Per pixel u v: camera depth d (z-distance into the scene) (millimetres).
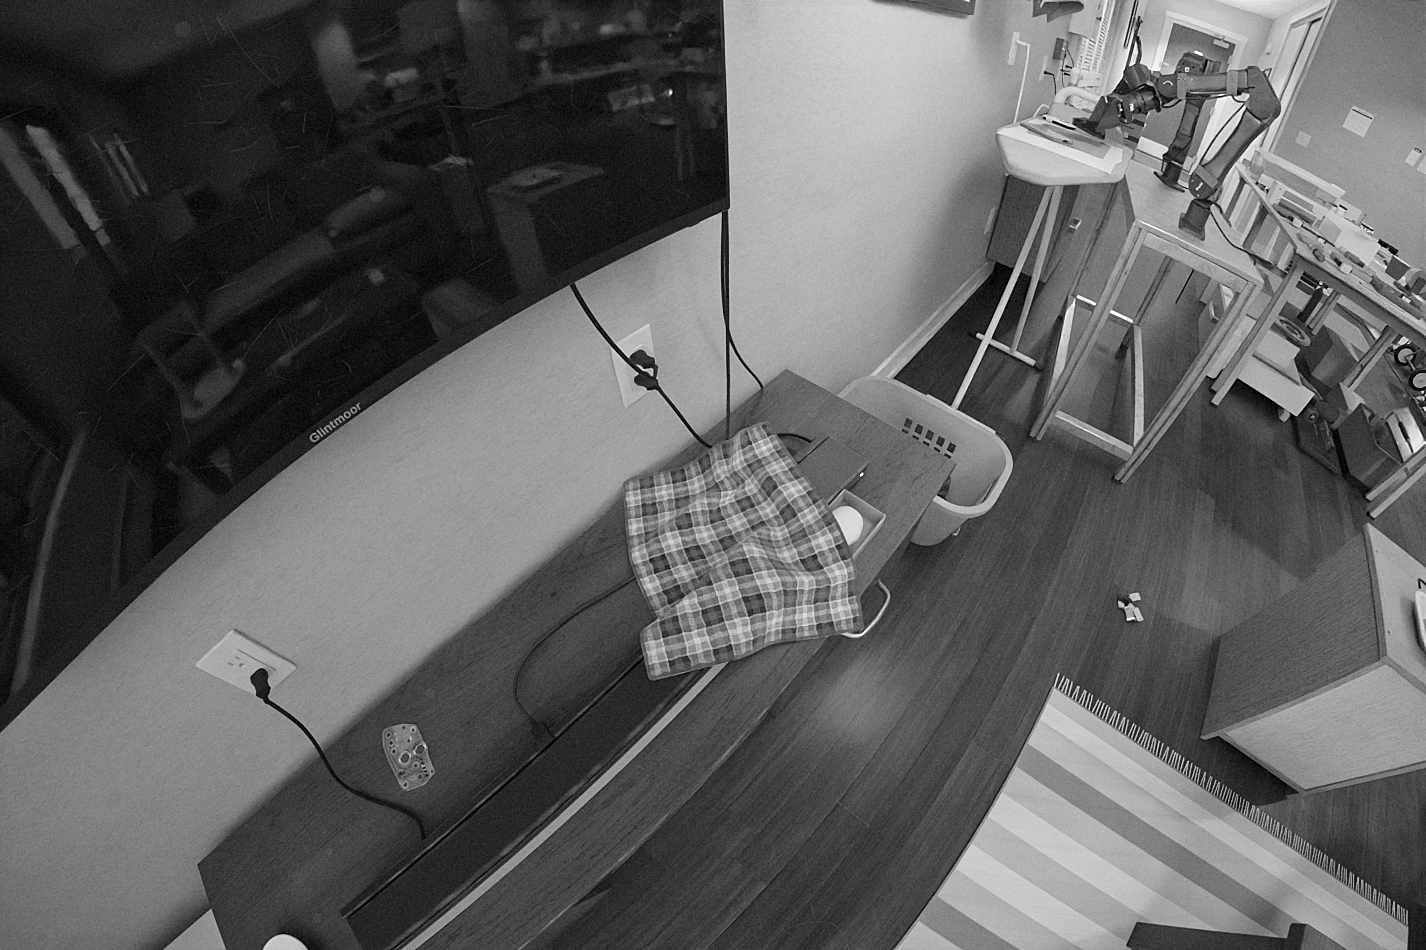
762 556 655
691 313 739
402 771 512
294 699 479
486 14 244
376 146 249
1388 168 1593
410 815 467
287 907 363
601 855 464
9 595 137
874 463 829
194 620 337
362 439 434
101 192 127
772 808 853
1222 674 854
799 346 1064
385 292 311
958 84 985
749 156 640
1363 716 439
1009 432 1481
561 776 475
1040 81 1489
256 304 238
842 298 1104
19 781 176
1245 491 1255
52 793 206
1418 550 948
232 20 136
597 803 505
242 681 401
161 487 224
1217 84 626
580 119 351
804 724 964
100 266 144
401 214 290
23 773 180
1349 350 1509
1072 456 1404
